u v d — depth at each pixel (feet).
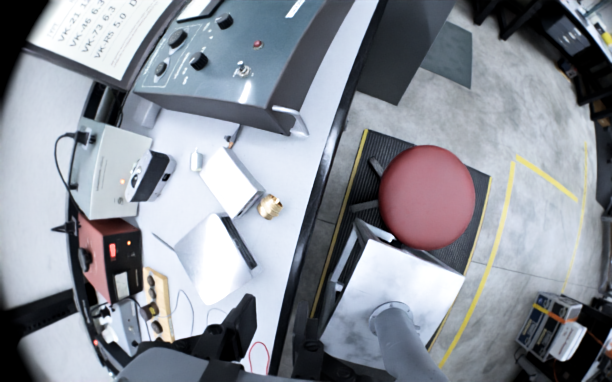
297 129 1.095
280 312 1.129
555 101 3.639
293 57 0.702
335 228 3.731
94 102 0.706
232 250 0.958
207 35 0.671
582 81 3.525
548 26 2.002
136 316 1.100
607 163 3.677
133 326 1.039
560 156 3.695
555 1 1.208
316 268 3.770
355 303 1.665
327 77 1.085
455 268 3.760
